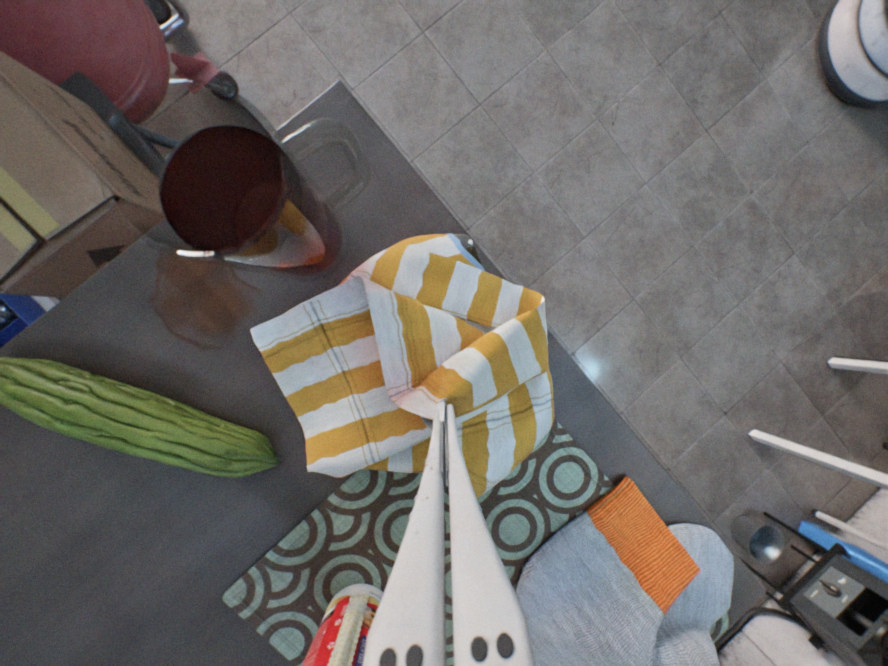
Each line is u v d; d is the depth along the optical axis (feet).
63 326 0.647
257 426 0.691
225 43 2.767
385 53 2.904
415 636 0.238
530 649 0.233
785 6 3.282
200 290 0.670
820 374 3.485
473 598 0.258
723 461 3.405
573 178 3.125
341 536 0.709
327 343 0.654
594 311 3.198
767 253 3.366
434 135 2.974
